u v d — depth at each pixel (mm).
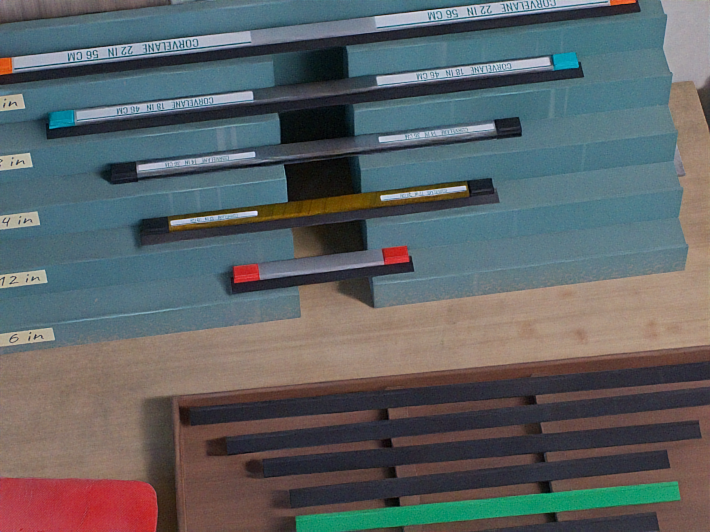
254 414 1737
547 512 1679
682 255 1825
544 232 1831
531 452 1711
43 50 1777
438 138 1799
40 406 1770
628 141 1805
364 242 1840
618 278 1839
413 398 1744
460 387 1748
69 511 1691
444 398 1744
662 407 1735
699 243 1862
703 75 1985
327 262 1806
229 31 1791
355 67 1789
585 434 1719
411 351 1797
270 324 1816
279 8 1777
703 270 1844
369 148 1794
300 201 1803
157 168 1783
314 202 1802
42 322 1779
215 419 1735
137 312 1783
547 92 1794
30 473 1730
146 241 1785
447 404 1757
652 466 1701
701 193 1896
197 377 1785
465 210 1807
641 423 1743
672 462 1720
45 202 1776
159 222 1788
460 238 1821
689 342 1798
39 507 1694
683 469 1716
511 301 1827
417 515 1677
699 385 1764
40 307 1794
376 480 1695
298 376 1784
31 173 1785
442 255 1821
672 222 1838
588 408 1735
